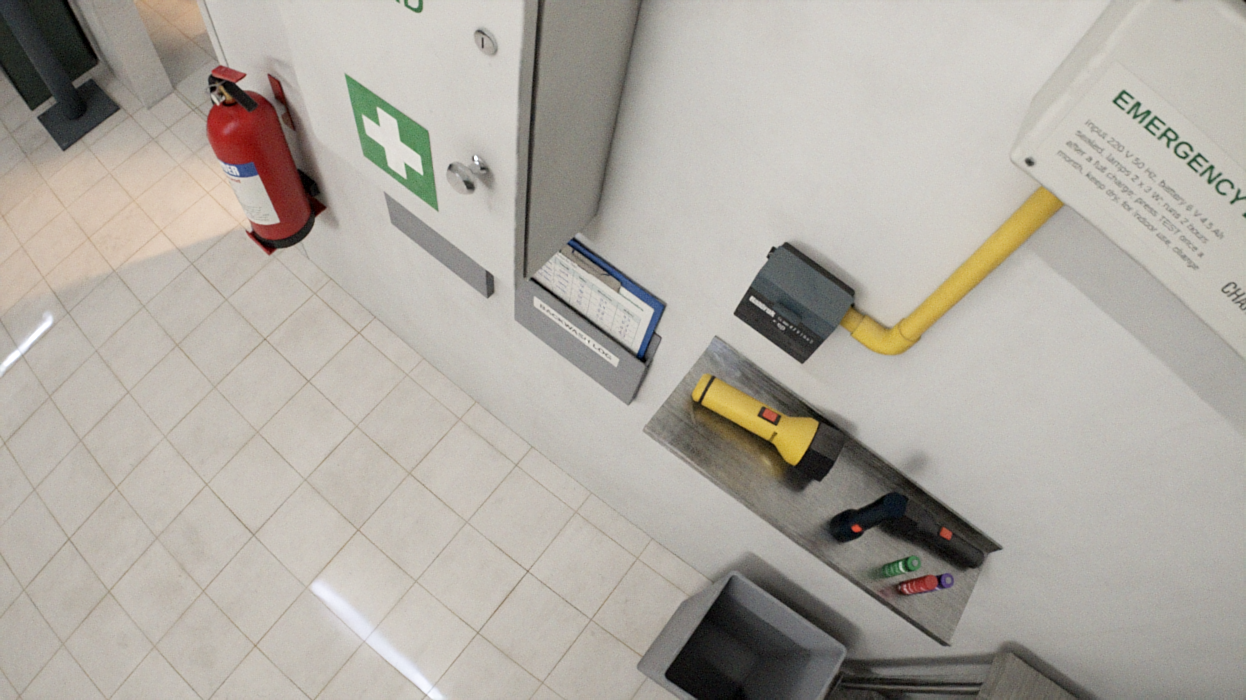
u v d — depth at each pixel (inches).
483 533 65.26
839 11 16.99
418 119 22.97
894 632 48.05
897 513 26.21
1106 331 18.65
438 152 23.85
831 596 50.15
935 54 16.19
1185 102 10.17
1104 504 23.90
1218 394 17.10
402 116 23.47
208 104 82.83
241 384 66.57
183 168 77.30
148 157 76.94
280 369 68.36
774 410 31.16
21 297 64.16
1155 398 18.94
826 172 21.59
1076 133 12.18
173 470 60.62
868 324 24.70
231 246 73.72
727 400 31.03
